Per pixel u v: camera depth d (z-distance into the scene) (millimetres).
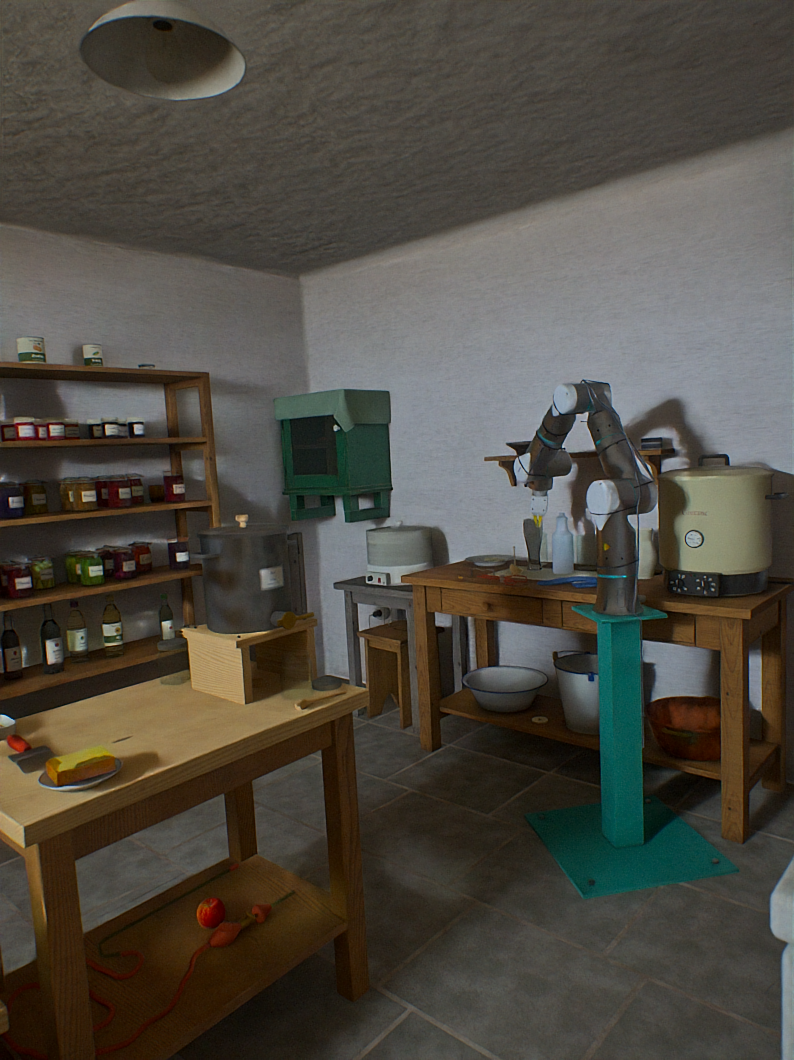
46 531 3258
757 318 2725
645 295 2988
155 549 3657
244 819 2075
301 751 1679
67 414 3310
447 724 3623
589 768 3053
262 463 4134
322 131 2373
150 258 3588
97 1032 1476
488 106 2259
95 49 1097
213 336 3869
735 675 2376
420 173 2777
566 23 1834
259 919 1791
